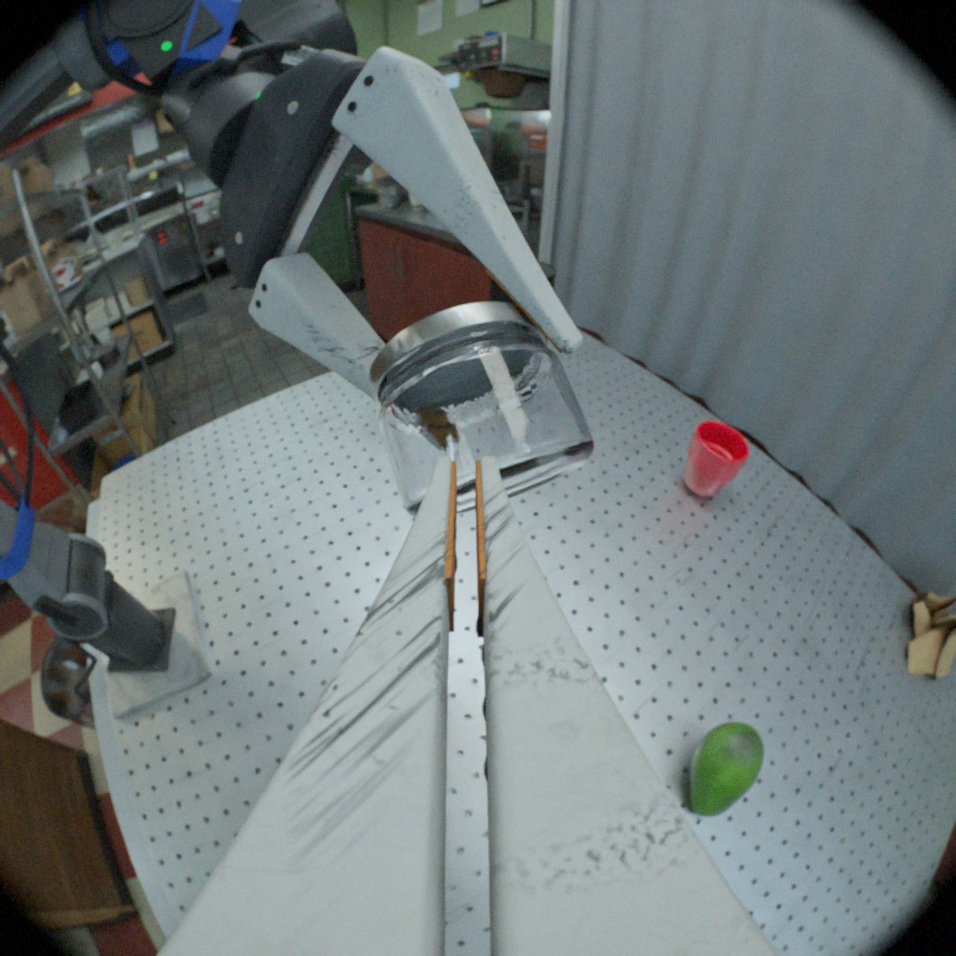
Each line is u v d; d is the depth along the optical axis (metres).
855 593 0.401
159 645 0.340
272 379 2.207
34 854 0.315
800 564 0.440
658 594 0.424
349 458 0.564
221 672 0.351
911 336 0.301
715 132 0.387
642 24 0.340
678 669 0.363
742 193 0.416
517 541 0.077
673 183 0.502
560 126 0.582
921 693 0.282
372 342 0.182
